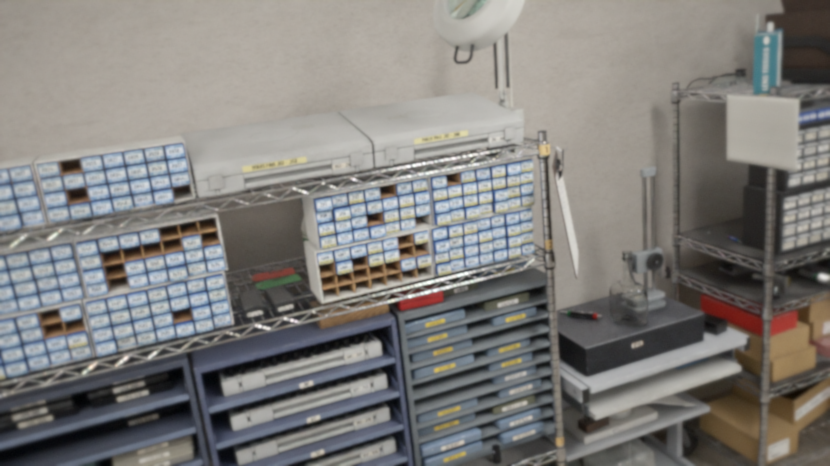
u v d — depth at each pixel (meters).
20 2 1.902
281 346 1.754
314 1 2.188
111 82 2.026
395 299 1.815
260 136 1.777
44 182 1.497
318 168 1.702
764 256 2.370
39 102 1.969
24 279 1.505
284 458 1.840
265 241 2.293
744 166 2.995
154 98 2.077
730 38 2.821
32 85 1.954
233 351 1.755
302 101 2.241
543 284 2.075
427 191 1.814
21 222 1.505
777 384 2.459
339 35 2.239
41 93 1.966
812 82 2.299
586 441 2.404
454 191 1.844
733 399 2.811
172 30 2.056
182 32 2.067
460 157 1.795
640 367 2.204
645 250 2.351
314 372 1.851
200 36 2.088
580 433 2.425
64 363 1.571
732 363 2.370
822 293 2.426
